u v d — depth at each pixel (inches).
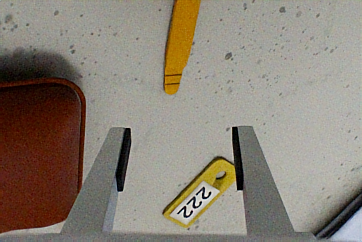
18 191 12.26
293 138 17.08
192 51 13.88
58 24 12.12
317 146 17.73
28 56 12.25
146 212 16.31
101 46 12.81
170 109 14.59
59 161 12.49
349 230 19.70
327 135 17.63
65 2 11.91
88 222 6.79
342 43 15.74
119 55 13.13
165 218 16.76
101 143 14.31
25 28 11.88
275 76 15.42
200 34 13.70
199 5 13.07
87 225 6.74
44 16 11.90
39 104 11.77
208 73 14.45
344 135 17.96
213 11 13.49
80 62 12.82
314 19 14.86
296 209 19.08
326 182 18.93
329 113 17.11
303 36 15.03
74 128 12.47
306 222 19.72
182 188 16.35
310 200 19.12
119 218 16.01
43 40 12.18
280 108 16.16
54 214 13.28
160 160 15.42
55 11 11.93
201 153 15.89
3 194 12.14
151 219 16.55
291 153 17.42
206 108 15.06
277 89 15.71
